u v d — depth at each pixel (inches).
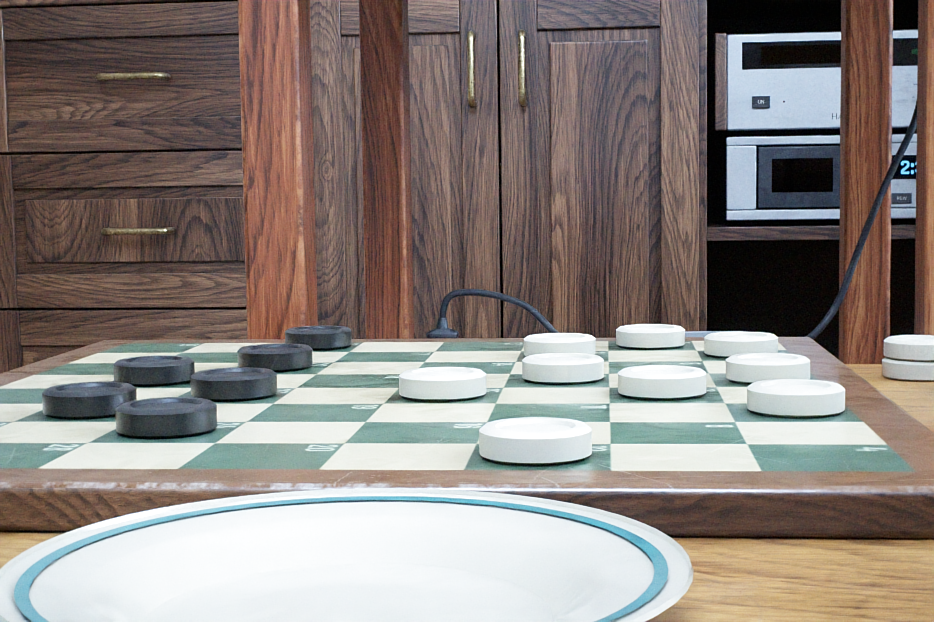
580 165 77.33
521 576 12.83
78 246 81.28
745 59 77.18
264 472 15.91
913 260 92.15
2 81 80.92
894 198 77.13
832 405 18.96
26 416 20.05
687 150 76.47
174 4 79.29
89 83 80.57
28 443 17.93
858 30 43.96
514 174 77.74
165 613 12.09
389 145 46.09
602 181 77.25
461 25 77.40
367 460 16.51
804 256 92.99
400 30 45.77
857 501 14.74
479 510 13.96
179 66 79.84
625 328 27.10
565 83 77.05
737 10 87.65
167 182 80.22
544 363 22.37
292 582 12.97
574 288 77.95
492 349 27.17
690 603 12.69
